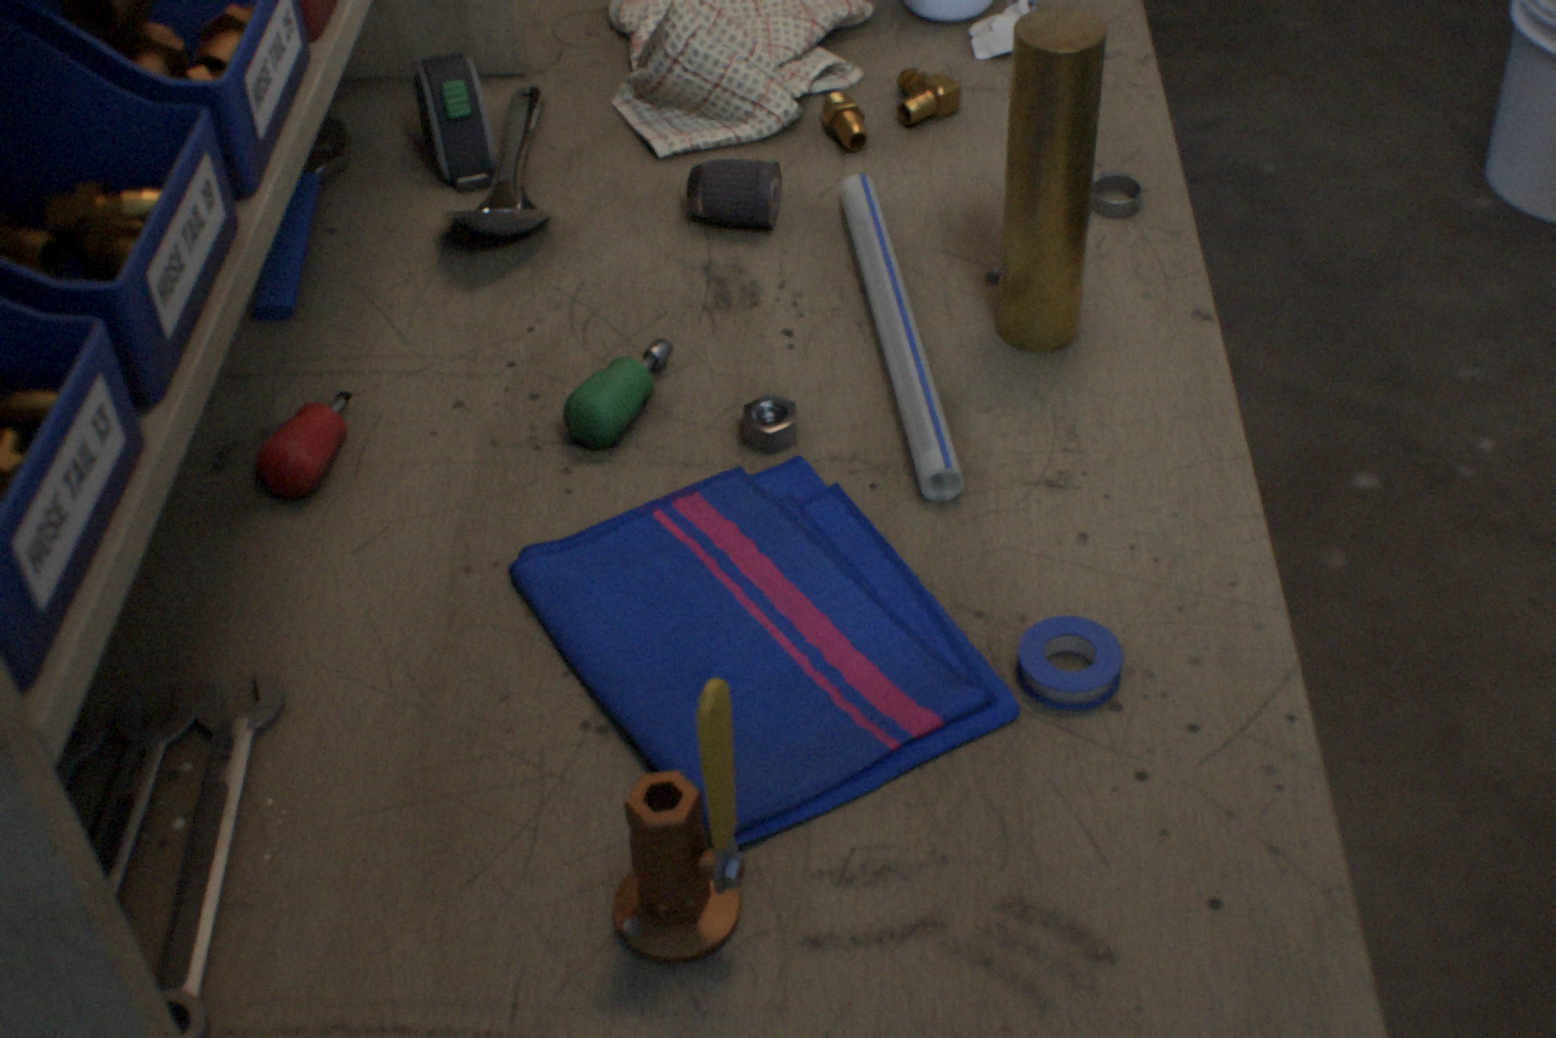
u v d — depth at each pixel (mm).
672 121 1315
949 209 1223
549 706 913
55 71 724
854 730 879
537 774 881
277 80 814
